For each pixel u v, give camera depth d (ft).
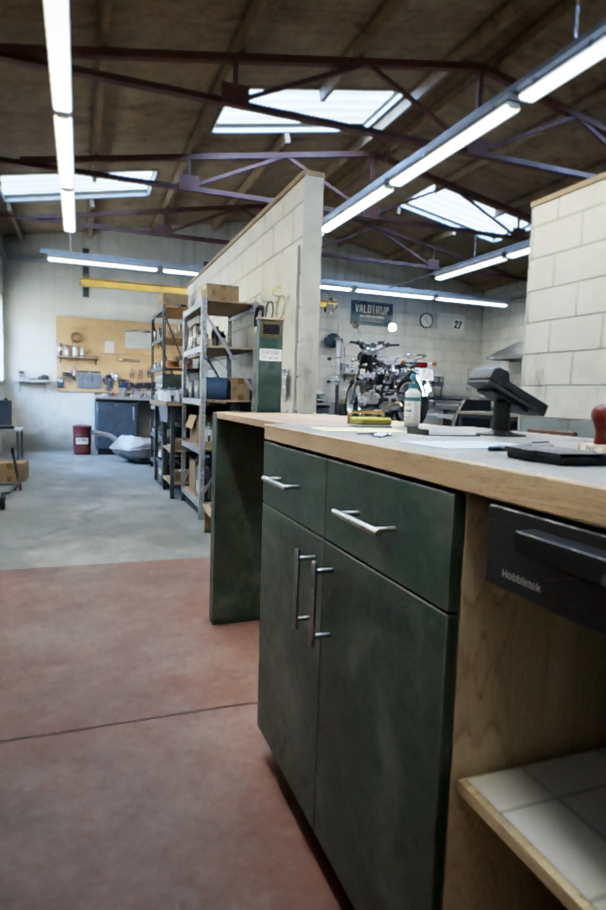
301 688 4.312
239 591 8.577
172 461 18.367
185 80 17.015
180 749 5.502
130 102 17.874
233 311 16.952
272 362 8.565
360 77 18.396
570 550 1.833
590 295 12.536
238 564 8.531
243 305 15.754
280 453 4.746
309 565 4.154
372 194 17.173
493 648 2.695
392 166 25.902
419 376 21.679
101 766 5.216
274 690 4.911
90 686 6.617
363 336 37.618
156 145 21.457
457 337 40.021
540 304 13.894
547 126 18.422
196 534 13.908
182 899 3.873
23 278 30.657
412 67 16.660
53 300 31.245
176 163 23.566
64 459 27.894
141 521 15.110
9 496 17.980
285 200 13.755
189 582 10.365
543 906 2.967
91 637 7.928
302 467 4.278
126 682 6.734
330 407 37.318
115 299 32.299
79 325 31.693
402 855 2.965
